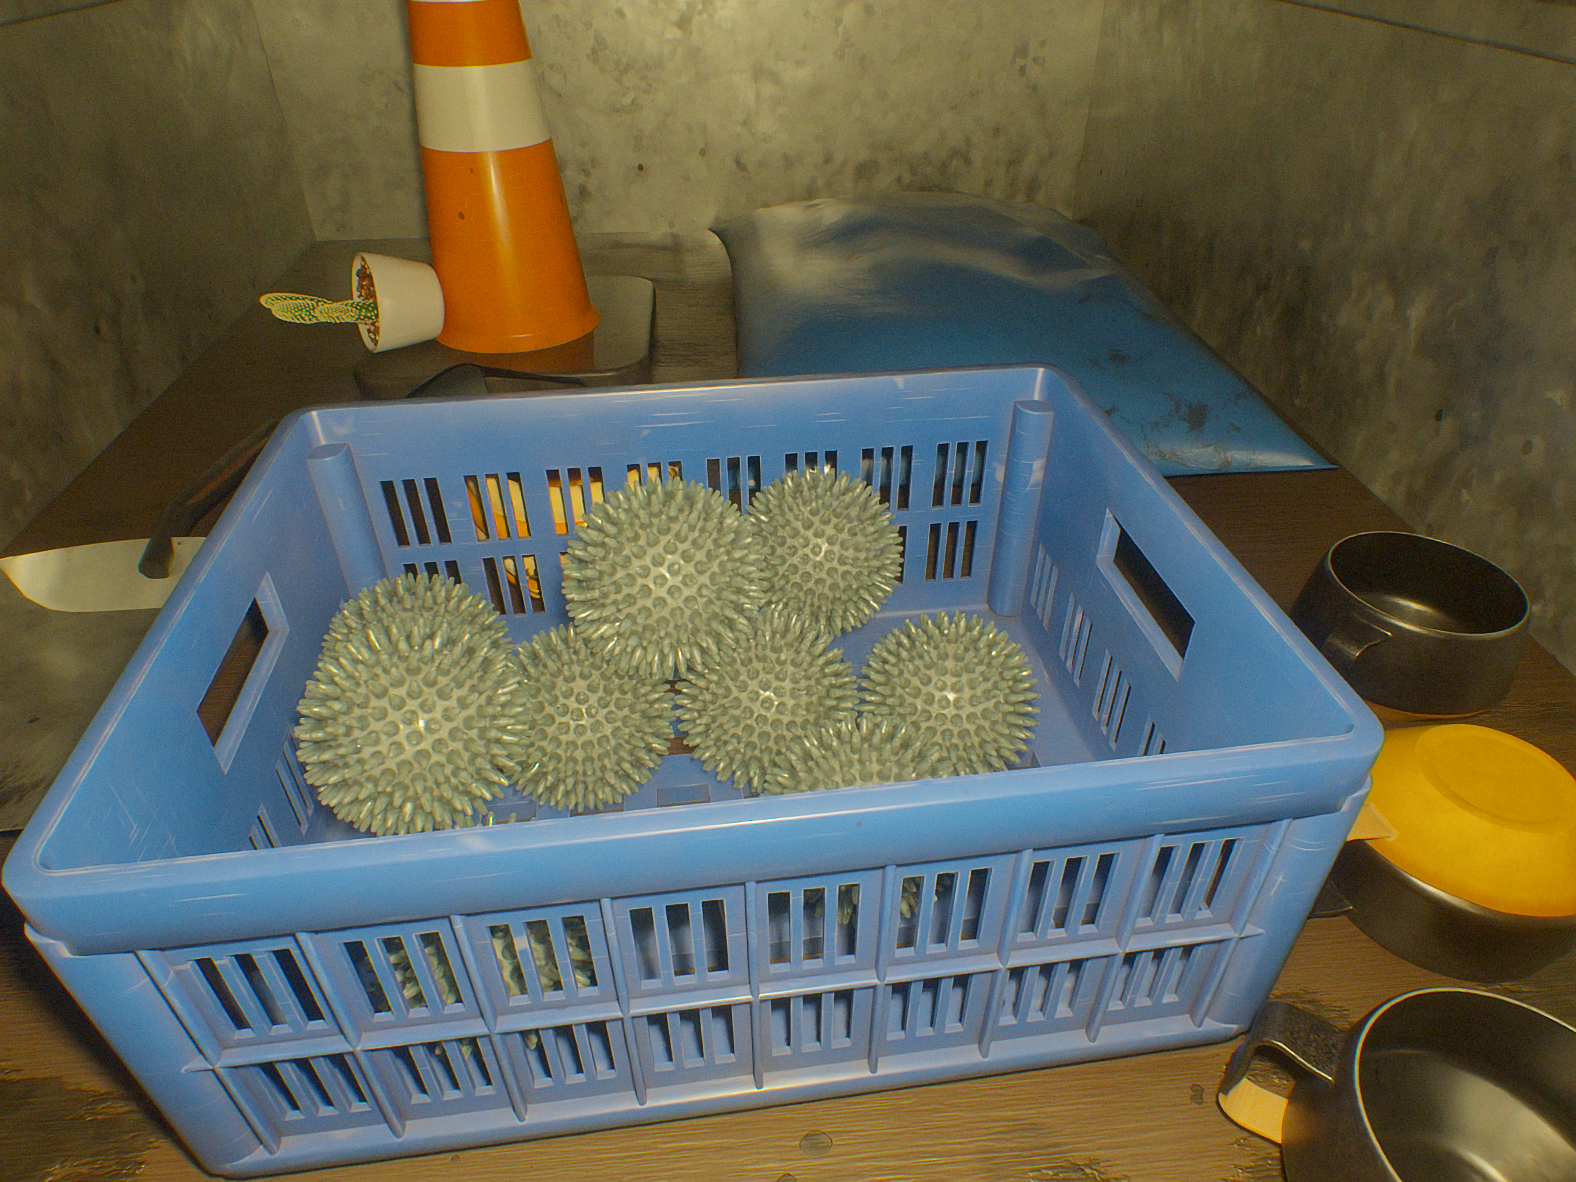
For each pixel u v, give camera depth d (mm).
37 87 755
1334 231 787
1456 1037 355
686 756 513
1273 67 858
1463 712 512
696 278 1162
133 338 867
